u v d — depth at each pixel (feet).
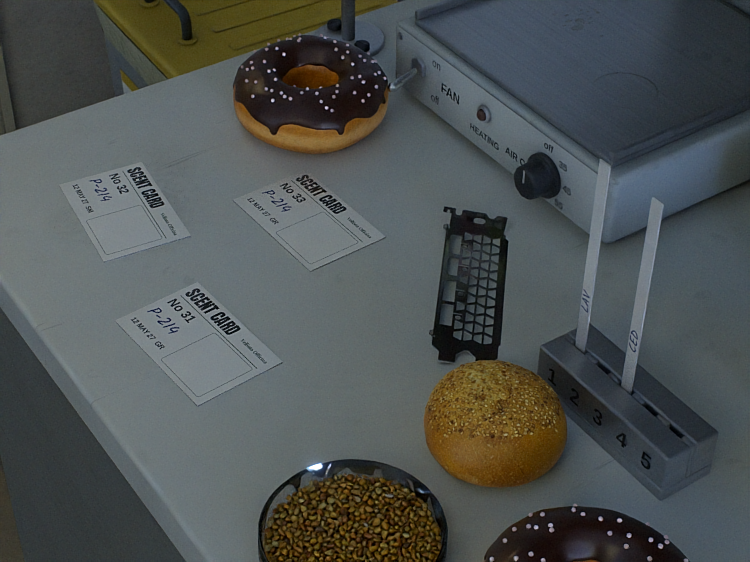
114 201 2.959
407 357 2.616
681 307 2.726
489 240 2.875
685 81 2.959
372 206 2.957
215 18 5.580
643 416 2.369
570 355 2.478
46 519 3.413
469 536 2.302
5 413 3.364
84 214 2.925
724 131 2.849
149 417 2.497
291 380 2.569
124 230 2.887
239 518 2.327
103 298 2.734
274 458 2.427
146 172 3.036
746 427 2.489
